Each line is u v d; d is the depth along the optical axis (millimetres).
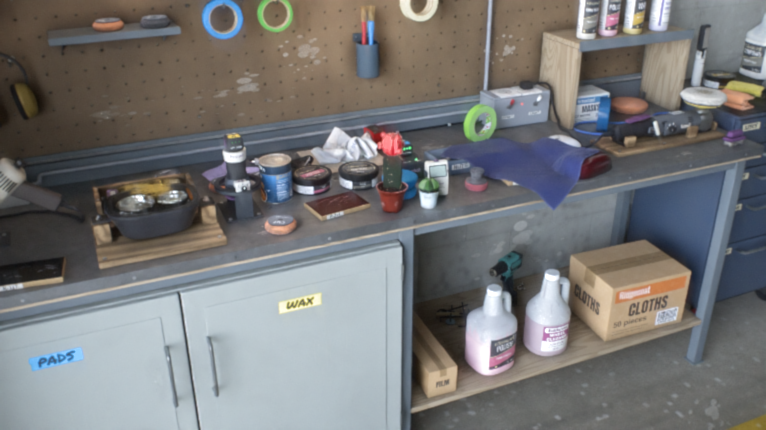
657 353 2902
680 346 2942
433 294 2929
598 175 2208
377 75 2327
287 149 2402
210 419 1988
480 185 2096
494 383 2432
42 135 2072
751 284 2964
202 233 1843
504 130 2565
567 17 2627
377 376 2167
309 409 2113
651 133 2423
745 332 3025
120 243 1796
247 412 2027
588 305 2697
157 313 1797
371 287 2027
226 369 1942
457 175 2209
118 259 1725
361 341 2089
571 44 2472
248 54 2218
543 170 2200
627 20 2559
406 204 2028
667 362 2850
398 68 2469
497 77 2609
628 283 2572
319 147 2421
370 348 2113
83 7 1984
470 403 2643
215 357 1914
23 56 1972
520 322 2747
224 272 1864
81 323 1727
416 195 2081
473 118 2398
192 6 2098
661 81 2776
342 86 2384
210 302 1844
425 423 2551
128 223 1747
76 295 1678
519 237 2992
